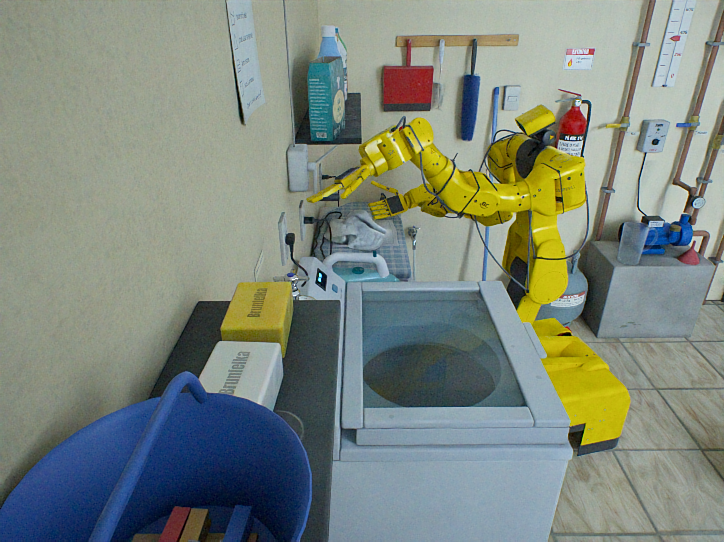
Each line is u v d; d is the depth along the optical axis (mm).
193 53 609
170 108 533
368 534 1193
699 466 2113
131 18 444
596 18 2487
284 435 308
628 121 2657
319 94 1428
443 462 1081
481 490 1121
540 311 2854
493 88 2640
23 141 300
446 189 1457
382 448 1070
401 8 2468
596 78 2617
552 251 1782
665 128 2666
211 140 679
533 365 1196
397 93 2601
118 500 221
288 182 1404
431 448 1069
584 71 2601
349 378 1163
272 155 1151
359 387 1136
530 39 2531
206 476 352
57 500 294
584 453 2112
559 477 1102
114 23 413
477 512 1156
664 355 2755
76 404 353
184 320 569
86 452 310
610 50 2555
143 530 344
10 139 289
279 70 1264
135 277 447
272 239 1141
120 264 419
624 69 2596
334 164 2830
